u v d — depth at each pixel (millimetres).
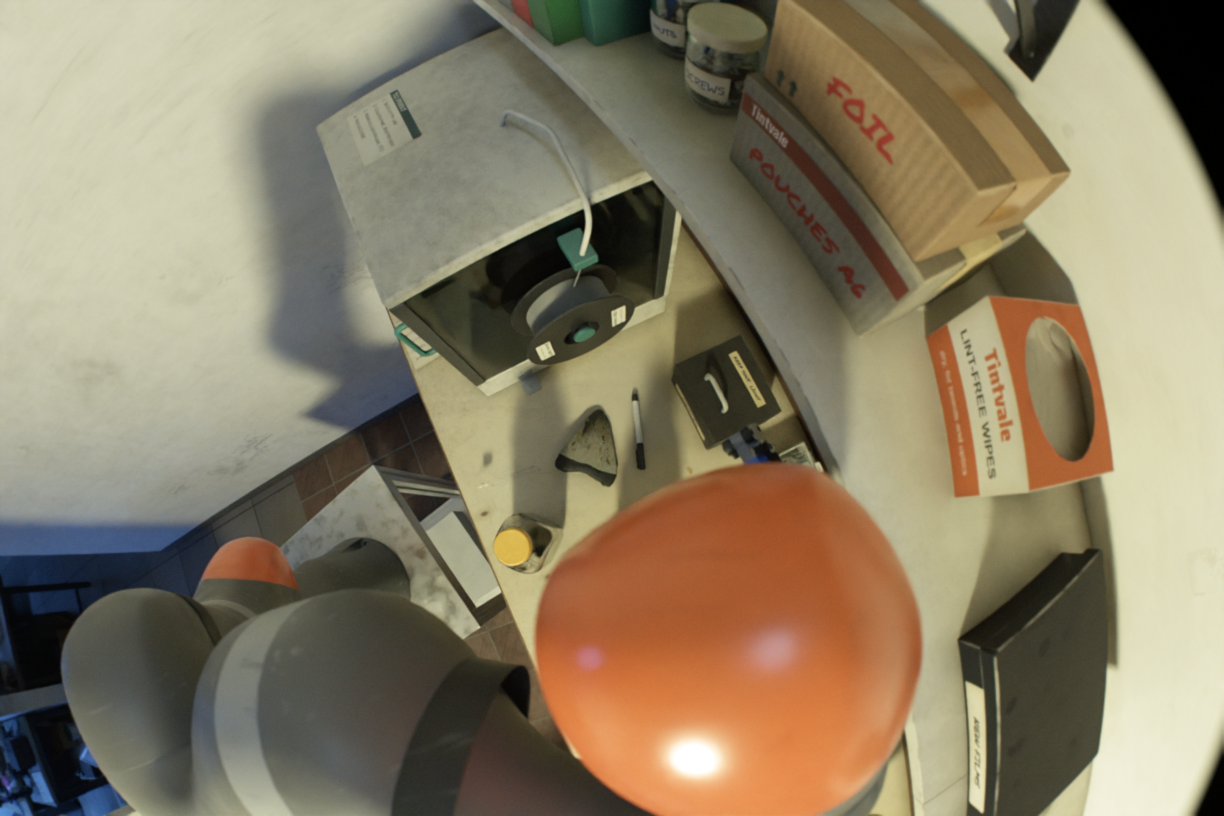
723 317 786
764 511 97
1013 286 196
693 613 90
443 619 970
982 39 84
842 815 103
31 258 500
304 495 2047
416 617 215
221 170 601
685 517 110
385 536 1020
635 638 97
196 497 1826
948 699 208
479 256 468
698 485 126
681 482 141
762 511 98
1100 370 129
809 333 259
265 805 154
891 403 240
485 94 474
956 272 166
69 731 2022
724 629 85
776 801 88
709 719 85
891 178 146
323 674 164
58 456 1034
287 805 149
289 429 1660
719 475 128
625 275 766
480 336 829
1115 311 96
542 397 867
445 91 491
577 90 326
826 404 254
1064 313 132
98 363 839
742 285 273
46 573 2807
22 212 415
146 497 1584
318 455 2011
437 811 140
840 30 113
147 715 230
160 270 725
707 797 94
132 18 272
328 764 146
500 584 863
